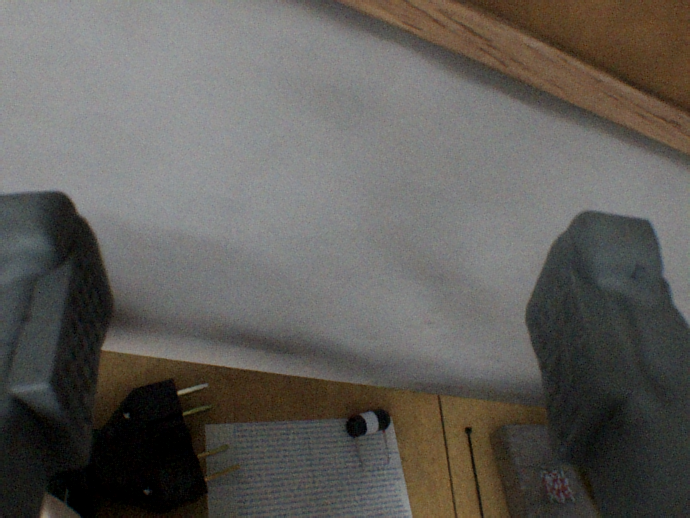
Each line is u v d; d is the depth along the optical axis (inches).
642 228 3.79
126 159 12.81
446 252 16.81
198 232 15.30
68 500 15.62
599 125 12.70
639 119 11.45
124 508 16.26
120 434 16.17
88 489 15.04
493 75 11.37
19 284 3.27
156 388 17.42
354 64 10.97
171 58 10.61
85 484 15.03
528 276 18.28
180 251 16.02
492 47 9.81
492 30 9.52
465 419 23.82
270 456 19.10
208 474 17.85
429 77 11.33
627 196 14.98
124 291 17.71
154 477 16.00
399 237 16.02
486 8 9.50
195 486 16.42
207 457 18.13
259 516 17.85
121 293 17.80
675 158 13.78
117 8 9.69
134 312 18.89
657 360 3.33
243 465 18.51
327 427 20.67
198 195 14.01
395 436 21.78
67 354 3.12
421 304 19.50
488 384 26.68
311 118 12.08
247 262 16.68
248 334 20.75
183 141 12.44
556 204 15.11
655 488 2.72
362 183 13.97
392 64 11.02
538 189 14.53
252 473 18.50
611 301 3.61
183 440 16.97
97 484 15.33
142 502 15.79
